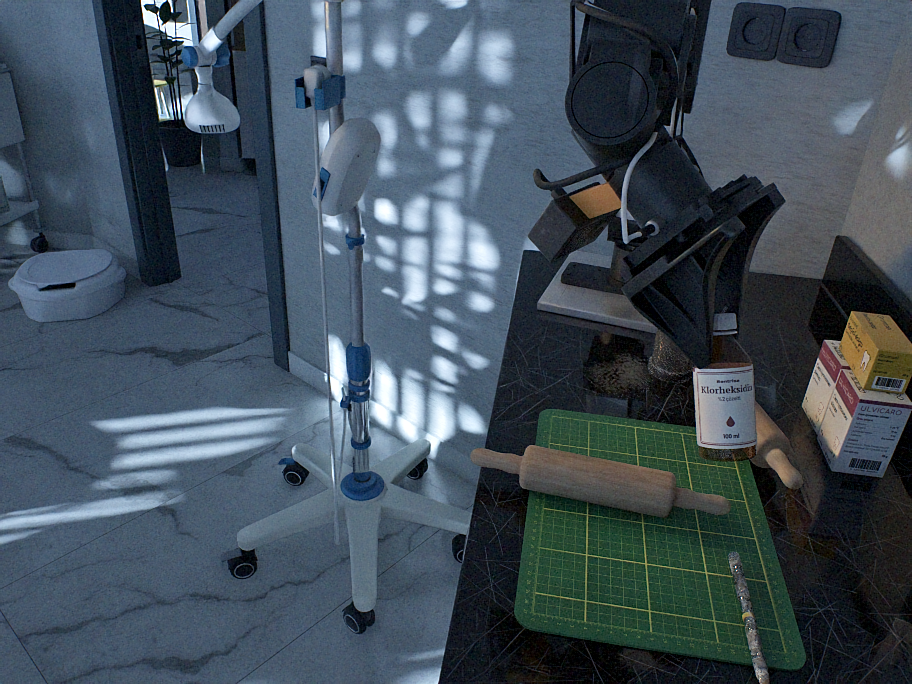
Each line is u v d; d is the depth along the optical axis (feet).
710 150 4.038
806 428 2.526
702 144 4.058
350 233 4.513
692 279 1.630
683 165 1.625
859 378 2.249
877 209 3.308
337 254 6.802
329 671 4.759
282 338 7.944
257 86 6.648
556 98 4.602
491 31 4.758
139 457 6.670
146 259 9.800
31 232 11.087
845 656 1.673
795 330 3.219
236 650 4.868
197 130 4.977
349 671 4.766
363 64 5.684
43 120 10.161
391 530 5.973
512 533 2.010
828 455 2.349
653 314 1.724
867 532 2.058
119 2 8.285
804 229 3.835
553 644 1.684
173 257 10.075
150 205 9.527
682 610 1.776
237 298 9.782
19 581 5.289
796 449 2.412
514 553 1.942
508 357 2.895
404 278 6.256
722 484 2.221
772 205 1.610
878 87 3.362
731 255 1.725
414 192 5.798
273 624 5.077
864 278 3.213
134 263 10.133
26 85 9.938
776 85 3.676
